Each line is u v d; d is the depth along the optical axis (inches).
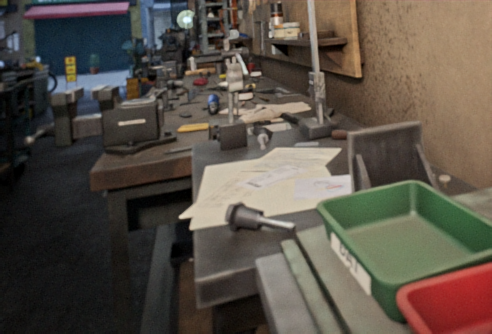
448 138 35.28
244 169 32.09
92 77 628.68
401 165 23.87
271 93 81.30
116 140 46.93
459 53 33.13
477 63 31.12
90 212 119.58
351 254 13.75
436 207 16.62
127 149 45.34
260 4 112.62
